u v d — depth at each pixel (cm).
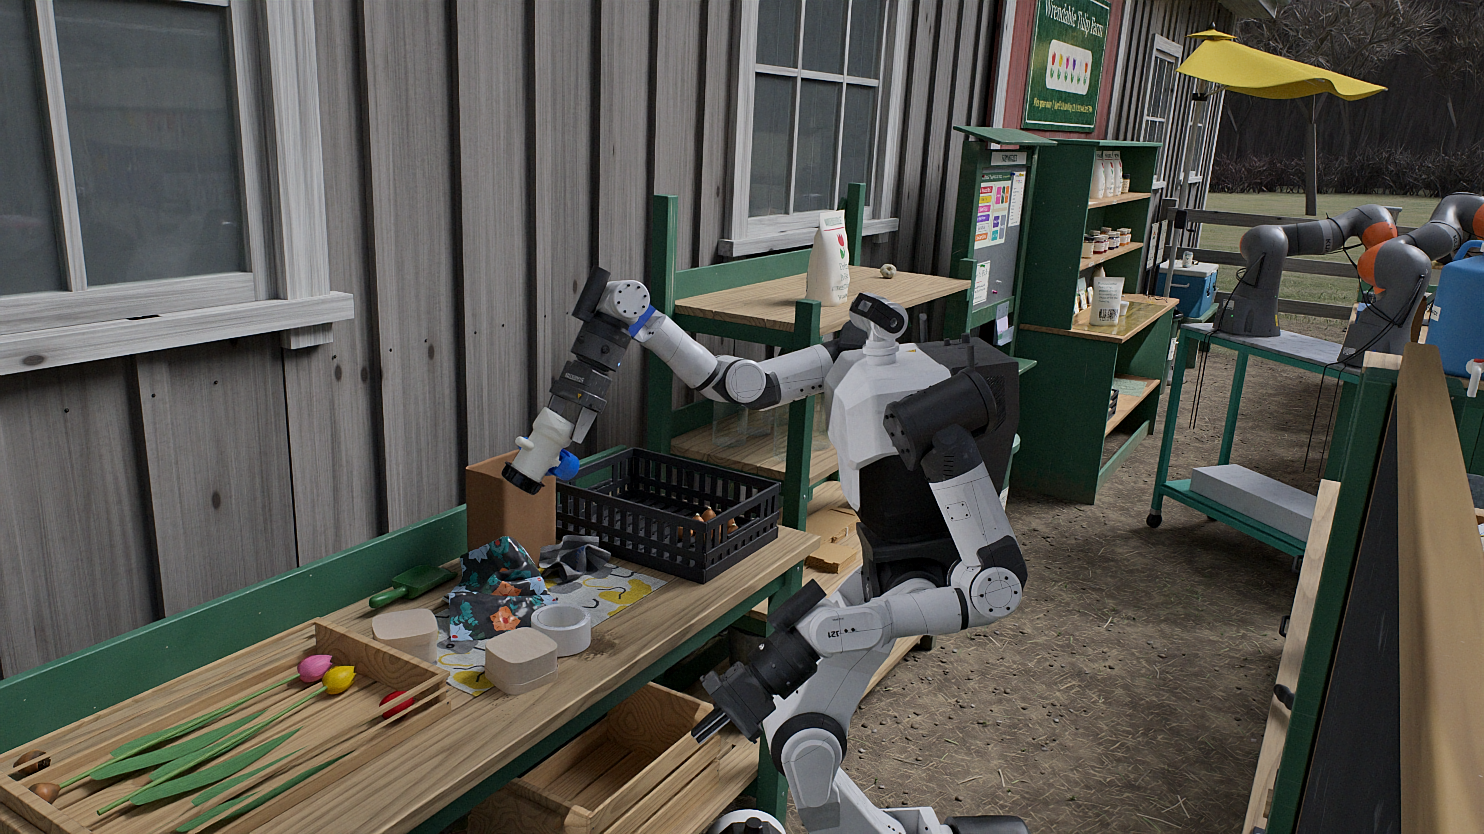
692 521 203.7
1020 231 471.0
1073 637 369.7
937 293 297.3
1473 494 309.5
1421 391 40.4
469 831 214.8
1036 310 497.0
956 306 324.8
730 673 158.3
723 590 203.9
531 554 206.0
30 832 121.7
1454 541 25.0
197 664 166.0
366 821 133.7
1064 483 507.8
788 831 261.4
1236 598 408.2
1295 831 58.4
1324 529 230.3
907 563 190.0
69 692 149.2
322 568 183.6
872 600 160.5
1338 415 433.1
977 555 160.1
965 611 160.6
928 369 174.2
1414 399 39.0
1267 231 426.0
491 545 198.8
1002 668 345.9
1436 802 15.0
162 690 148.6
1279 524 419.8
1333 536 53.4
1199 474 457.5
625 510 211.9
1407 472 32.4
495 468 206.9
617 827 204.0
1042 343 498.9
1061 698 329.5
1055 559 436.4
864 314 174.1
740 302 262.2
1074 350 491.8
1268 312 432.5
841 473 190.3
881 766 289.8
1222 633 377.4
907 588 185.3
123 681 155.9
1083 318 520.5
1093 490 501.2
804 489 244.8
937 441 158.4
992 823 212.2
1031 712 320.7
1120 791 284.3
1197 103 718.5
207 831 129.1
